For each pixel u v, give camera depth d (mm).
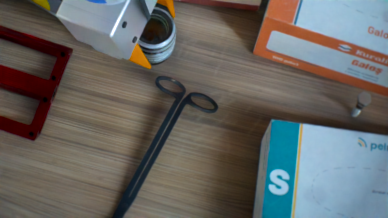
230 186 870
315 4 856
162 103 904
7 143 881
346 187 806
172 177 872
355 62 871
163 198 863
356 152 820
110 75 915
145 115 898
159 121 896
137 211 857
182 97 889
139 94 907
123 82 912
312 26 846
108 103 902
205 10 950
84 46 928
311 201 800
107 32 727
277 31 868
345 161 816
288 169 812
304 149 820
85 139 885
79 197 860
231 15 948
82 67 918
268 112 904
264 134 894
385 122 903
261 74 921
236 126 896
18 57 920
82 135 887
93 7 738
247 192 868
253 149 887
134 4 747
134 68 919
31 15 940
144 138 888
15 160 874
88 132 889
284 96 912
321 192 803
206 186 869
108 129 891
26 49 924
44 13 942
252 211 860
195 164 878
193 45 932
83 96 904
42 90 881
